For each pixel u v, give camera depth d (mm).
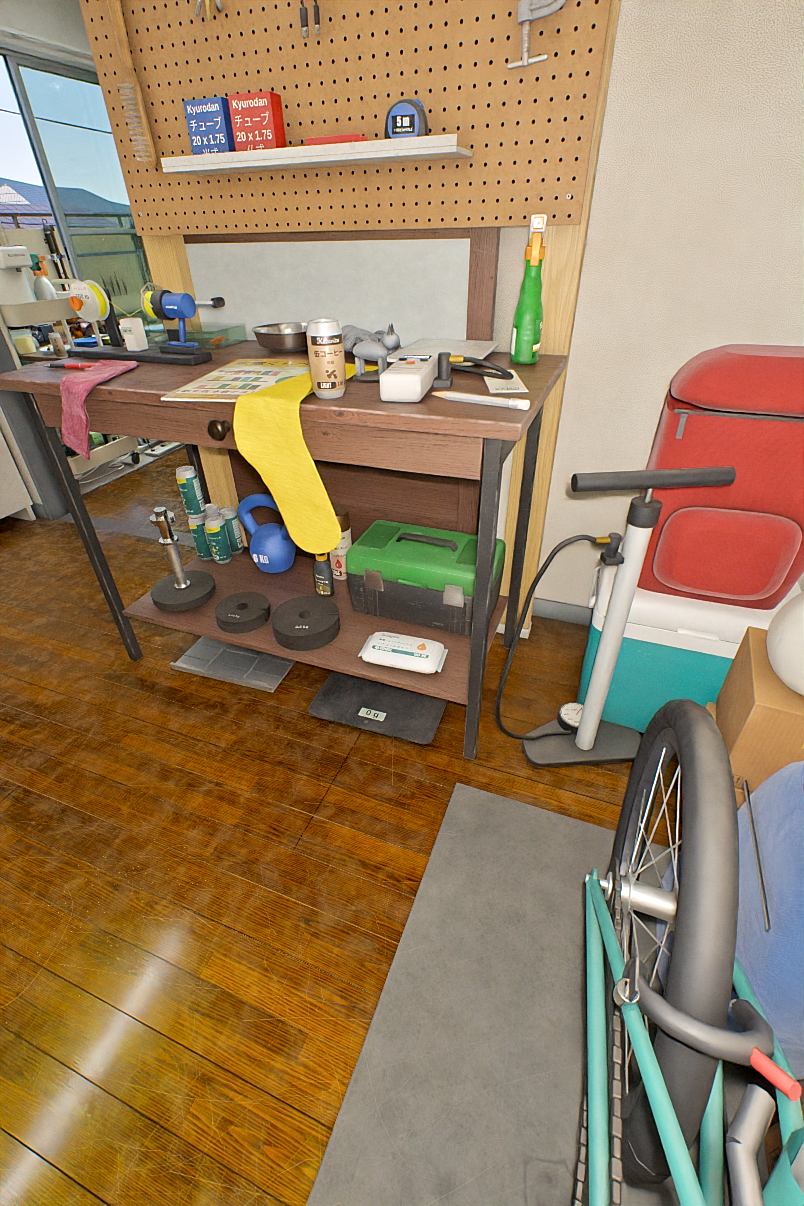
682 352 1084
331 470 1508
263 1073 721
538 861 948
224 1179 641
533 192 923
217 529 1453
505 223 962
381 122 948
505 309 1159
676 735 587
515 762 1129
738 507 893
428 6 846
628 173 969
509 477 1359
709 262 995
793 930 552
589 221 1026
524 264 1102
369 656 1133
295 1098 700
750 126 884
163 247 1245
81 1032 762
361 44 901
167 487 2394
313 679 1351
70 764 1152
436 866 945
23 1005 791
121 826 1027
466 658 1163
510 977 803
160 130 1089
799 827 580
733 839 459
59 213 3837
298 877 938
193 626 1279
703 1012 411
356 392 845
